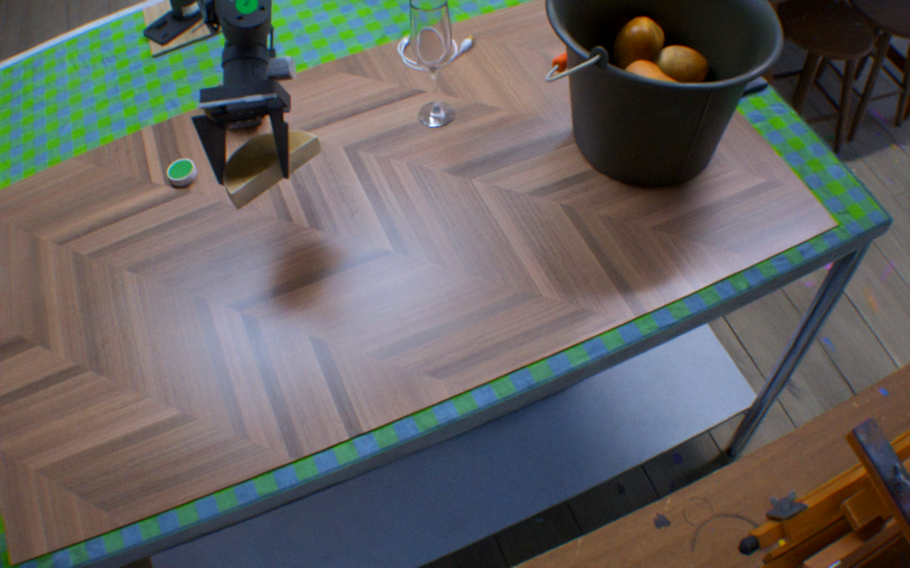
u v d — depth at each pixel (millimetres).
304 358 966
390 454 909
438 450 1589
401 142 1175
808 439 858
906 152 2359
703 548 793
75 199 1138
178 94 1271
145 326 999
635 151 1040
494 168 1138
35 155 1208
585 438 1593
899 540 776
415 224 1082
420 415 921
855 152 2359
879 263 2099
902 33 2019
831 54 1947
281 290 1026
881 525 692
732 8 1040
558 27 953
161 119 1236
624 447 1578
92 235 1094
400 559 1459
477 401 929
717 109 967
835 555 677
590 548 800
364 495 1536
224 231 1087
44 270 1060
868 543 683
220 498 864
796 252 1041
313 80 1267
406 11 1374
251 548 1473
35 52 1392
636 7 1121
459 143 1169
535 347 966
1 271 1062
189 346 980
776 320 2003
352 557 1462
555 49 1294
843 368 1910
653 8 1120
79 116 1257
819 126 2425
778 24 960
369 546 1475
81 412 926
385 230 1078
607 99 984
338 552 1469
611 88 962
